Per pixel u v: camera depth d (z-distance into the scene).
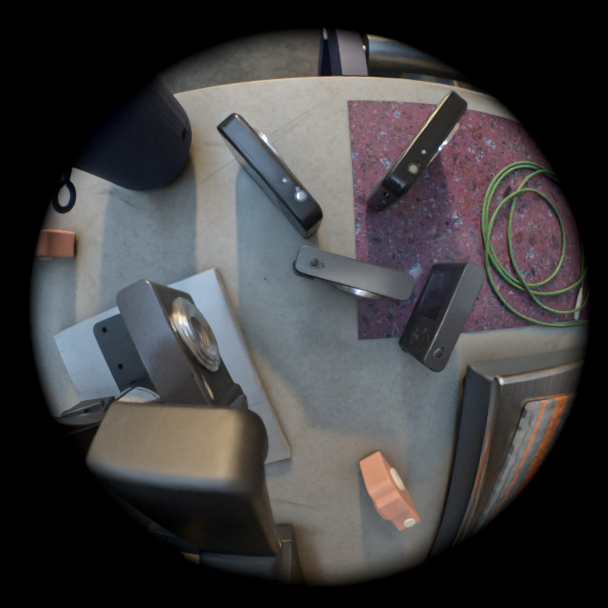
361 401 0.260
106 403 0.151
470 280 0.184
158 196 0.224
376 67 0.244
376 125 0.217
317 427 0.263
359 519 0.286
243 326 0.245
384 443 0.268
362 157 0.221
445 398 0.262
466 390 0.237
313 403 0.259
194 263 0.235
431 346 0.192
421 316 0.222
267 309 0.243
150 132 0.148
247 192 0.226
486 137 0.218
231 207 0.227
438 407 0.263
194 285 0.228
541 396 0.180
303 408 0.260
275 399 0.257
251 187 0.225
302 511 0.282
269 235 0.232
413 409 0.263
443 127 0.159
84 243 0.228
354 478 0.275
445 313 0.188
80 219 0.224
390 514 0.218
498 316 0.247
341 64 0.225
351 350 0.251
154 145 0.160
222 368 0.158
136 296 0.112
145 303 0.112
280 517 0.283
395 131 0.218
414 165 0.163
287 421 0.262
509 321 0.248
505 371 0.210
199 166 0.221
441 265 0.220
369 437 0.267
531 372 0.181
